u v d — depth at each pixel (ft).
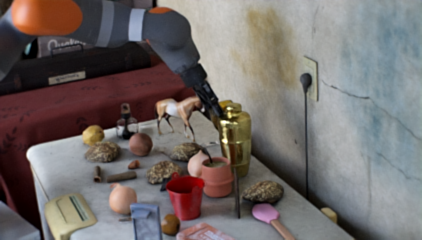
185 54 7.252
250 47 8.265
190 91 9.583
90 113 9.122
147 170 7.473
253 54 8.230
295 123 7.620
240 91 8.785
